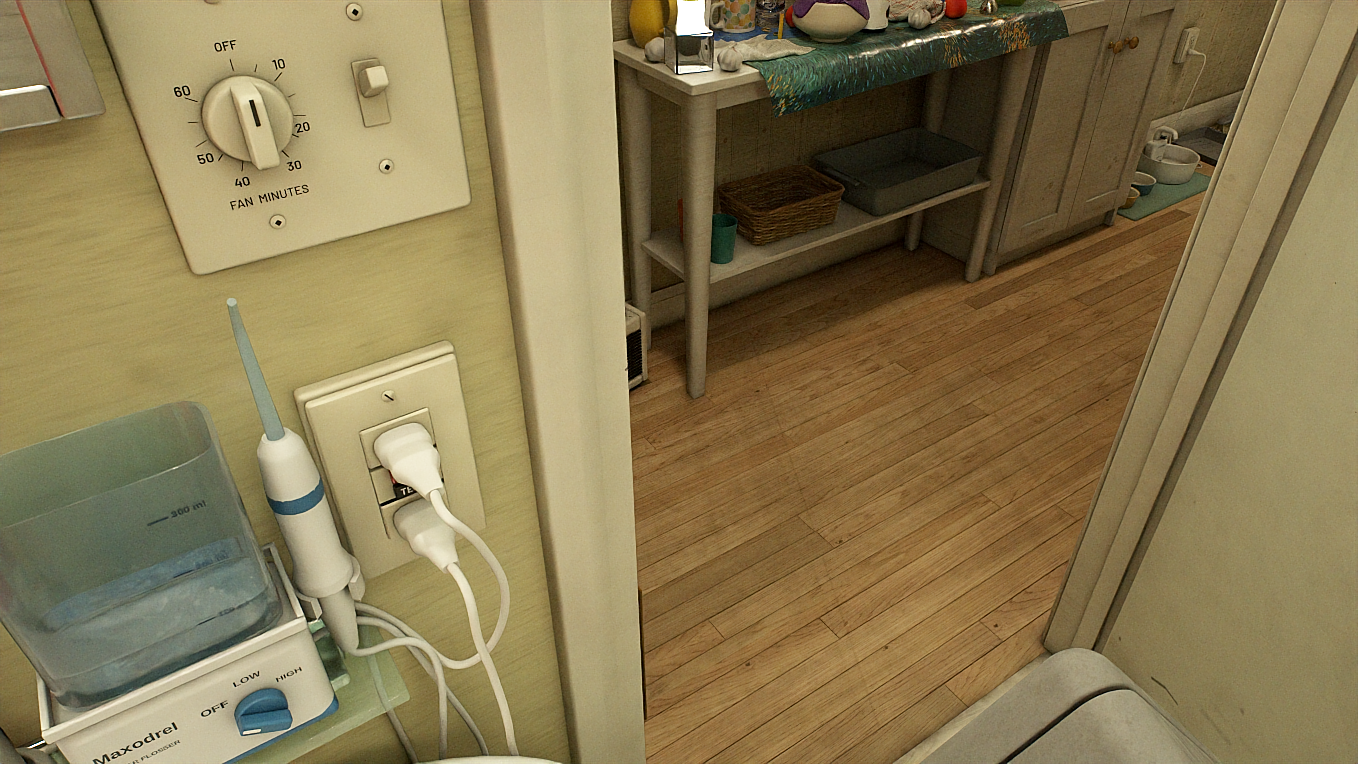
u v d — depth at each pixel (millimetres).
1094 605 1467
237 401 381
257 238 346
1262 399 1055
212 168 325
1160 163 3222
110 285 330
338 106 339
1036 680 605
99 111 279
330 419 393
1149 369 1250
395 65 344
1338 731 954
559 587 538
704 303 2072
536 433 470
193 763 382
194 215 329
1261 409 1058
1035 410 2180
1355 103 905
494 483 489
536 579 548
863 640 1630
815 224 2241
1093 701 572
